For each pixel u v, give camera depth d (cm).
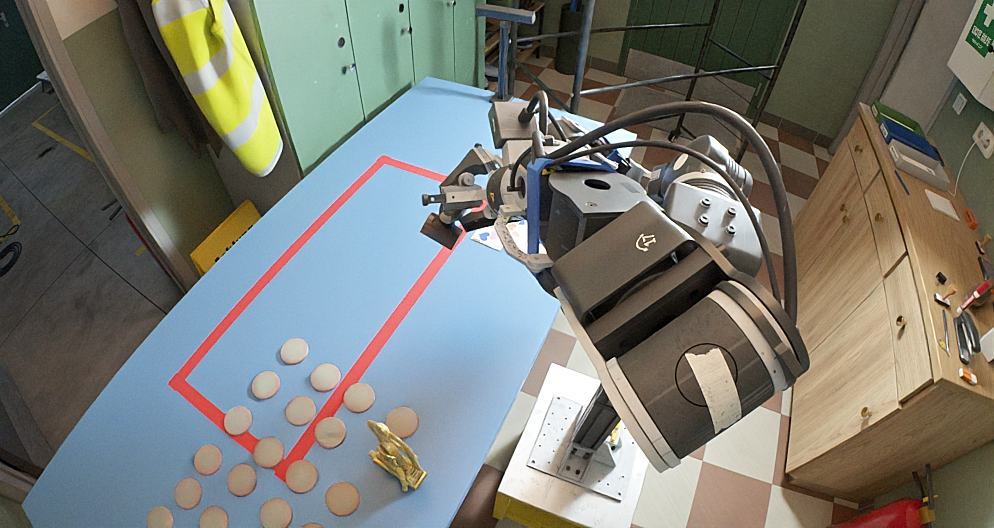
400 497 64.3
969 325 72.9
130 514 56.3
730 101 292.0
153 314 173.7
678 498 134.0
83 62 82.4
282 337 81.9
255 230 100.0
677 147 24.3
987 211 100.4
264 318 84.5
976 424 72.9
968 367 71.0
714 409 16.6
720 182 49.8
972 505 69.8
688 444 17.1
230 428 68.7
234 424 69.2
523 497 93.7
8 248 195.1
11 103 340.6
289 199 107.0
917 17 181.2
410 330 84.3
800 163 261.9
